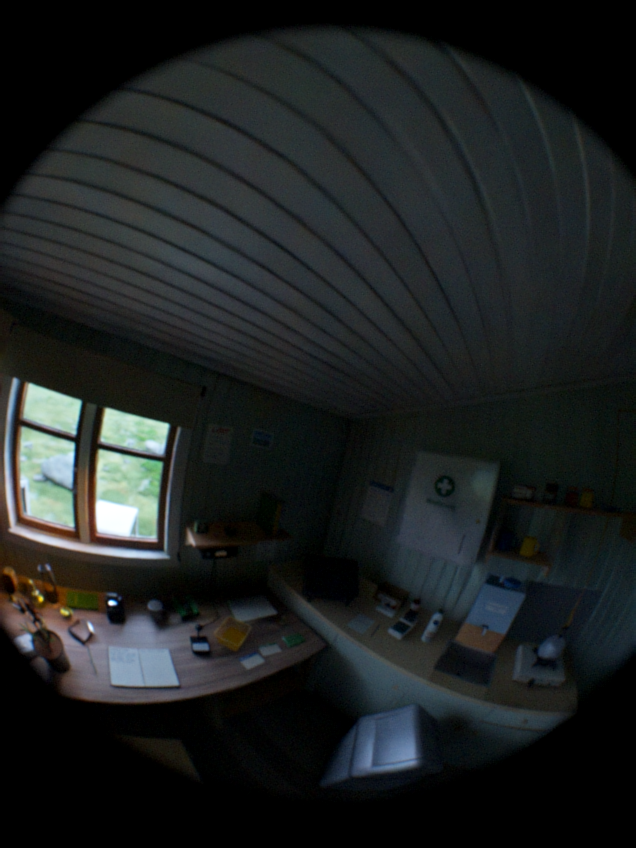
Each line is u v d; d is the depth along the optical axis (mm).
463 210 270
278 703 615
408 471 1436
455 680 408
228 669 489
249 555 1248
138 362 786
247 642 698
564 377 764
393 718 296
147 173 169
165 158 154
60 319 448
